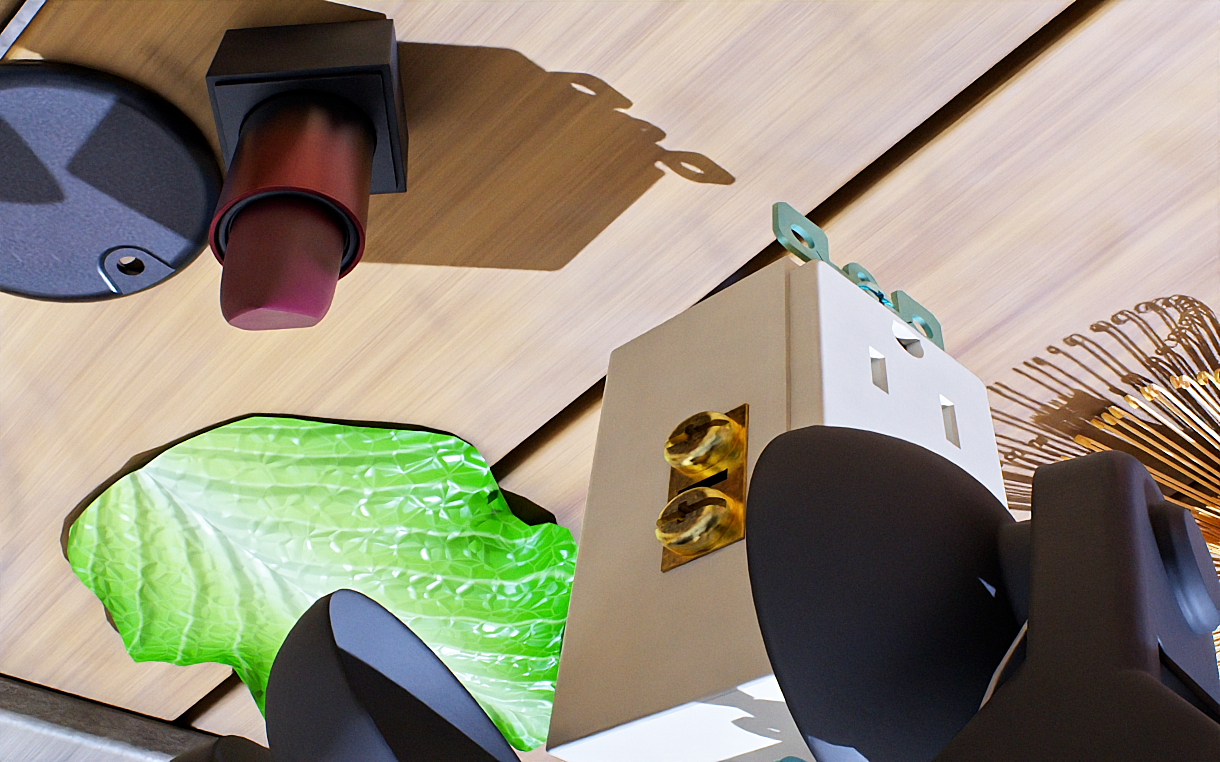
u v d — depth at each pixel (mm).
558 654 284
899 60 202
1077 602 81
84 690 294
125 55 191
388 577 259
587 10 193
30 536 258
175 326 226
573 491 262
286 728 102
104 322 224
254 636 270
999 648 93
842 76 204
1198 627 93
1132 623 78
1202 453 270
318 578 256
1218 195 225
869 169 222
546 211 217
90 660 287
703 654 122
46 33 187
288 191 147
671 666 124
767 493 96
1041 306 239
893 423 147
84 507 254
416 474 249
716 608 125
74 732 286
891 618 89
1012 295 237
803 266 160
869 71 203
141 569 259
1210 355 251
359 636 126
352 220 150
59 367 230
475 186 212
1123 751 67
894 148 220
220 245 152
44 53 189
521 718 290
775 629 90
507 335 234
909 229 225
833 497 95
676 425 153
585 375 242
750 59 200
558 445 253
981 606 93
